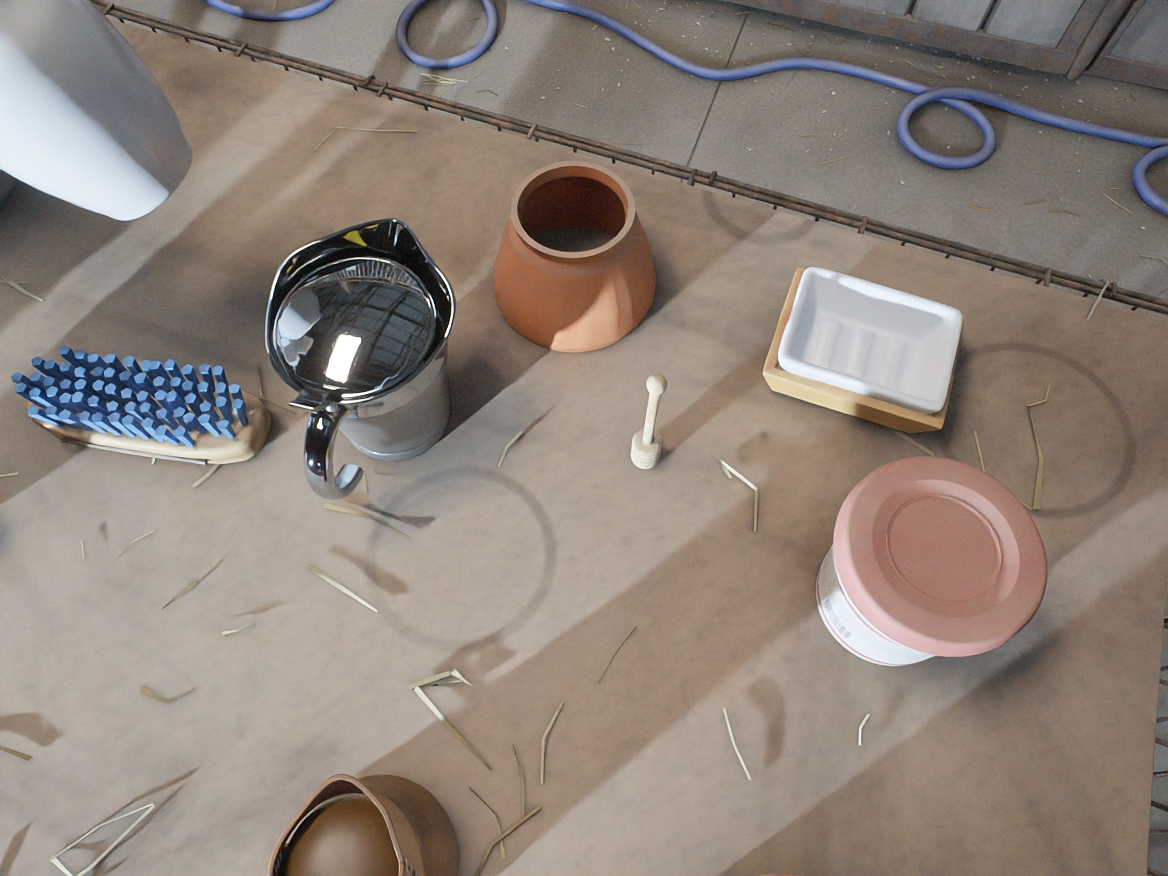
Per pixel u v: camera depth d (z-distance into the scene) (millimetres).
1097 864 475
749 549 558
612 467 586
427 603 545
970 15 1761
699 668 525
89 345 636
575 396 611
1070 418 598
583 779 497
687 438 595
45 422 583
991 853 477
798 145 1770
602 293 586
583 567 555
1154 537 558
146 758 506
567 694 519
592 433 598
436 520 570
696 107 1822
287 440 598
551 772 499
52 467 592
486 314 643
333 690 522
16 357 632
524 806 489
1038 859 476
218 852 483
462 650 532
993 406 603
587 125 1803
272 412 609
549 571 554
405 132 728
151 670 529
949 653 432
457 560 558
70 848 485
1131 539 558
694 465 586
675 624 537
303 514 574
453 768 501
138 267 667
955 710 512
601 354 626
